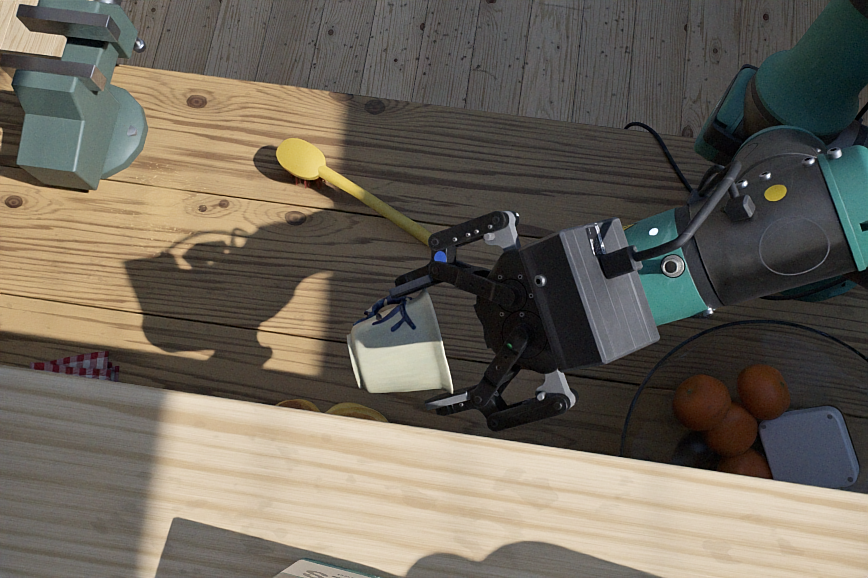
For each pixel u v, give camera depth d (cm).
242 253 80.0
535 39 188.3
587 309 32.5
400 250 79.9
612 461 27.2
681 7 190.3
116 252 80.2
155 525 26.8
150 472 27.2
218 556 26.5
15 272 79.7
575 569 26.2
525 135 83.3
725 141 63.5
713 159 66.8
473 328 77.6
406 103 84.5
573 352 33.7
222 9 191.5
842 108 57.8
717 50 186.9
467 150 82.9
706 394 63.2
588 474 27.1
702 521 26.6
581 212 80.8
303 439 27.5
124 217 81.2
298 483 27.1
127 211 81.4
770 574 26.1
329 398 75.8
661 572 26.2
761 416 64.3
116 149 81.2
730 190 36.4
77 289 79.2
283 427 27.6
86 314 78.4
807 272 36.0
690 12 189.9
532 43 188.0
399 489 27.0
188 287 79.1
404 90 184.9
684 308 39.3
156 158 83.0
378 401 75.7
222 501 26.9
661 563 26.2
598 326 32.6
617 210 80.8
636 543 26.4
